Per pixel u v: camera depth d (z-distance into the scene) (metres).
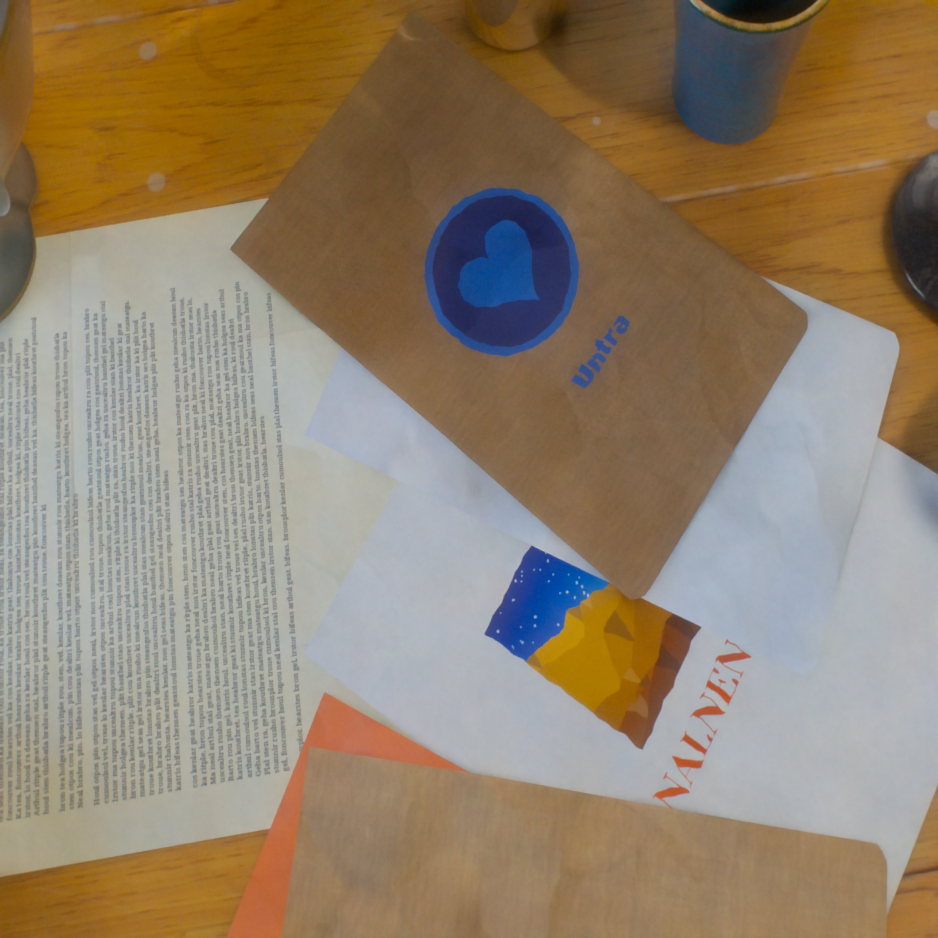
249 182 0.802
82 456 0.747
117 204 0.800
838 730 0.679
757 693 0.687
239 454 0.743
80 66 0.834
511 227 0.781
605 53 0.821
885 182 0.783
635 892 0.655
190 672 0.704
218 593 0.718
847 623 0.697
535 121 0.804
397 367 0.753
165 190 0.802
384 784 0.677
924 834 0.662
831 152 0.791
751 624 0.698
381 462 0.736
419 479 0.731
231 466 0.741
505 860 0.663
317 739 0.688
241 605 0.715
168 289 0.779
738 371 0.743
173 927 0.663
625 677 0.693
